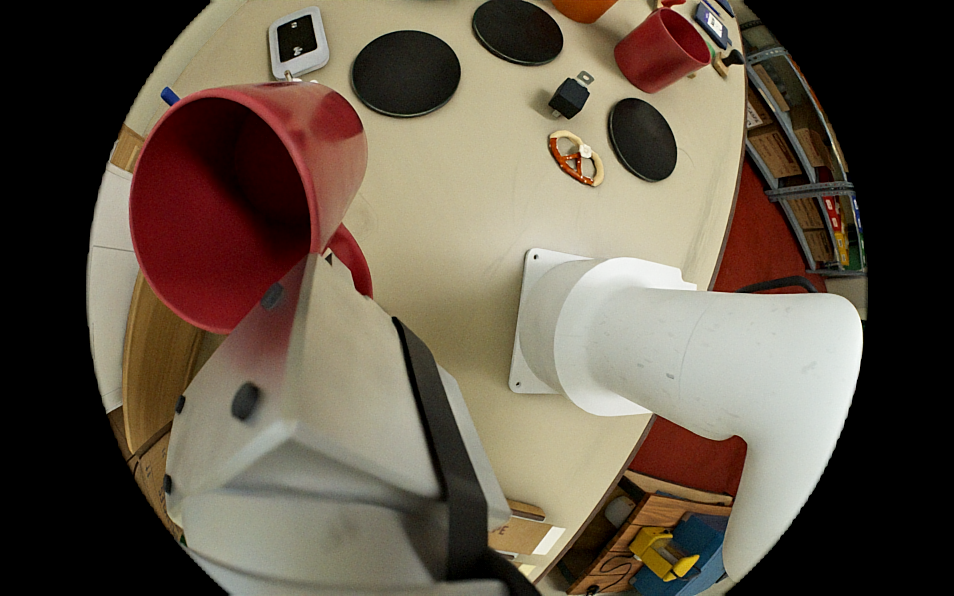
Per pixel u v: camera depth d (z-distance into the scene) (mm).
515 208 302
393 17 264
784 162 1255
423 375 76
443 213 287
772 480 80
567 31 309
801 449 68
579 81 273
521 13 287
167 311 165
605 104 321
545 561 332
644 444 1357
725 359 117
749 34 890
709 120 365
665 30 232
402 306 283
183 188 102
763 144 1289
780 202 1490
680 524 885
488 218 297
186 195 105
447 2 276
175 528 175
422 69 268
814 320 79
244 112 127
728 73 386
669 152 335
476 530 50
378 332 72
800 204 1391
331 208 96
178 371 206
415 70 267
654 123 329
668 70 276
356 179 138
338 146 106
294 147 72
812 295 91
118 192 91
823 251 1465
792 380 80
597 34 318
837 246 1241
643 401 180
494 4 280
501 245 300
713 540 700
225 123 115
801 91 865
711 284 368
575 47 311
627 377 187
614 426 340
